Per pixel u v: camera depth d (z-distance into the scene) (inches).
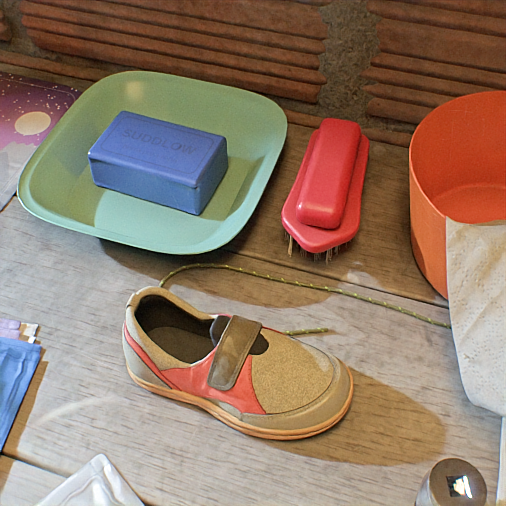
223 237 19.27
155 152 21.23
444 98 22.20
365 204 21.74
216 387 16.24
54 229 21.20
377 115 23.40
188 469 16.08
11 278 19.94
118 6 24.07
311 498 15.59
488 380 15.48
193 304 19.24
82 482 15.83
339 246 20.27
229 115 23.73
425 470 15.99
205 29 23.38
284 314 18.97
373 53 21.87
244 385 16.10
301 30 22.21
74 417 17.00
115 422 16.90
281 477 15.92
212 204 21.59
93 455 16.34
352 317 18.87
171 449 16.41
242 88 24.57
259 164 21.89
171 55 24.67
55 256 20.48
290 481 15.86
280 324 18.75
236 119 23.65
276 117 22.79
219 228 20.75
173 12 23.40
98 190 22.07
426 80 21.97
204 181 20.74
